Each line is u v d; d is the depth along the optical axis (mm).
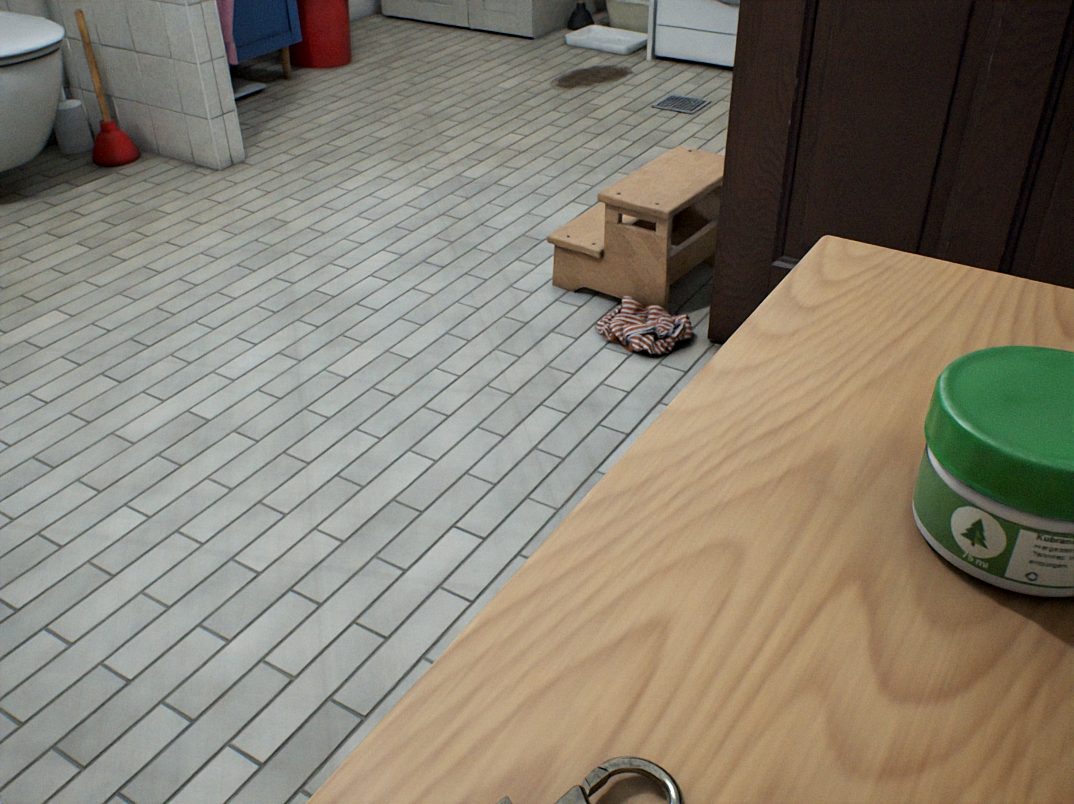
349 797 241
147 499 1696
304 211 2674
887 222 1771
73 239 2552
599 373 1995
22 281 2366
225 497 1696
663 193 2078
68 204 2738
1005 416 281
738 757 249
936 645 278
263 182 2846
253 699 1347
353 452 1794
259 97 3484
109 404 1933
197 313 2224
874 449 351
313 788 1233
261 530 1626
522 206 2677
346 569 1548
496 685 268
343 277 2355
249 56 3407
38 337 2148
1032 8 1493
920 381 386
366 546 1591
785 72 1725
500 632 284
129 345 2115
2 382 2008
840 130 1733
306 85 3589
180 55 2768
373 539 1604
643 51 3874
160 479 1741
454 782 244
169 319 2204
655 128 3163
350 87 3561
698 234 2233
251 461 1777
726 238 1943
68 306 2260
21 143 2586
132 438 1840
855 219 1798
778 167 1817
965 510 286
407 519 1643
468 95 3464
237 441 1827
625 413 1880
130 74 2925
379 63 3801
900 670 271
